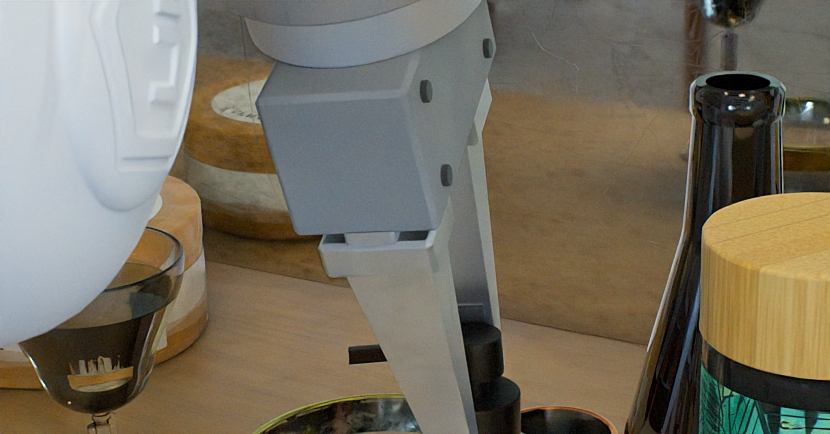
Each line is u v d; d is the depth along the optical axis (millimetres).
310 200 445
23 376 908
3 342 186
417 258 453
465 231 525
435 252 453
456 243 529
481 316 543
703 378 455
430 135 438
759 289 421
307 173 440
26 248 171
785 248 432
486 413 529
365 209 443
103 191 179
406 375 498
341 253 458
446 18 433
